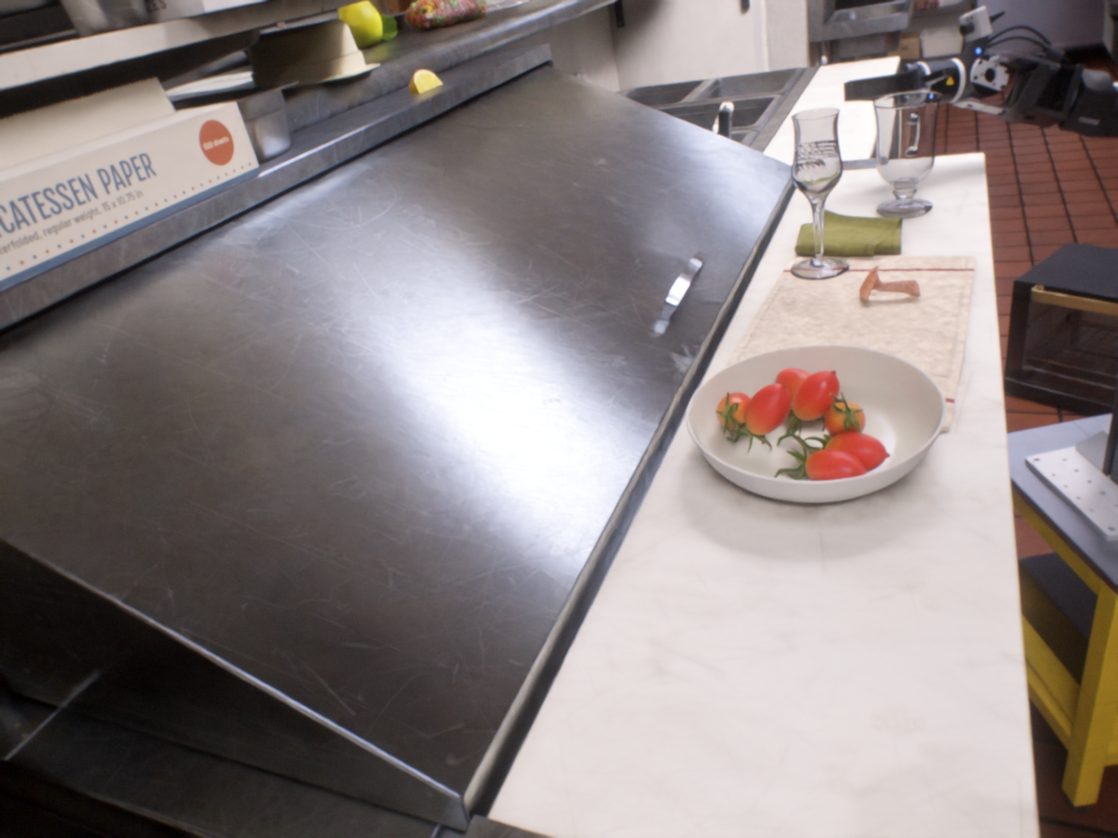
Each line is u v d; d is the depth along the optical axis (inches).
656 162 44.73
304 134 37.40
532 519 22.61
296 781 19.00
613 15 100.20
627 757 17.34
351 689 17.57
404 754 16.81
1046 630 53.45
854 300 33.78
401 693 17.80
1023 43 204.80
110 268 25.34
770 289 36.73
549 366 28.15
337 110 40.88
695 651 19.50
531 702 19.14
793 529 22.60
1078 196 134.77
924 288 33.55
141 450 20.96
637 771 17.01
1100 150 152.02
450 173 37.33
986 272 34.20
